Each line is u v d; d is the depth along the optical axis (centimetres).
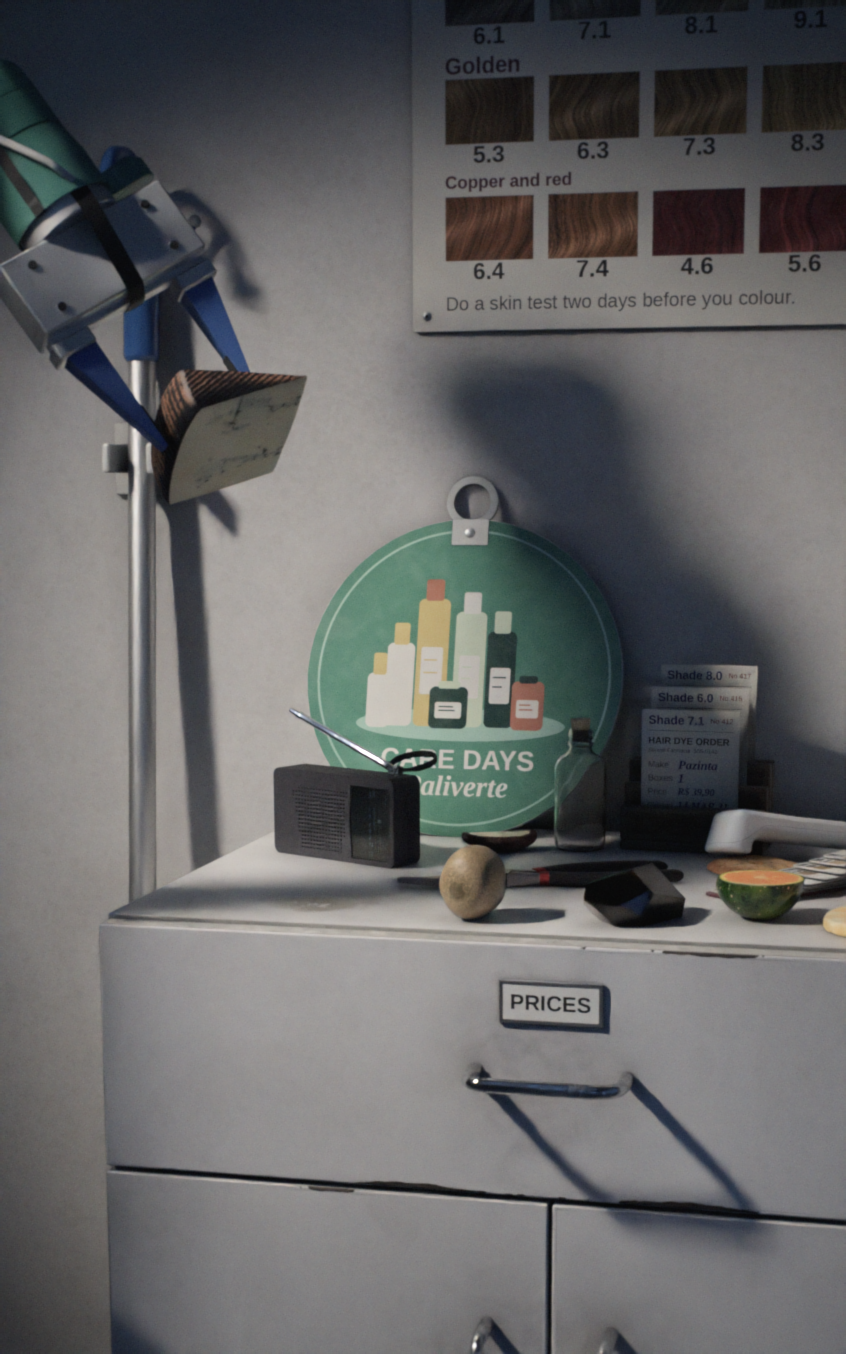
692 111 163.5
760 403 166.4
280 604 178.0
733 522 168.3
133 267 141.5
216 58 171.8
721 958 128.5
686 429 168.0
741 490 167.8
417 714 171.1
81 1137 190.2
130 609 176.1
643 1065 130.7
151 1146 139.2
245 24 170.8
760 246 163.9
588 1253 133.5
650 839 162.9
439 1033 133.4
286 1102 136.5
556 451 170.6
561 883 148.1
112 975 137.9
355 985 134.2
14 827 186.8
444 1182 134.9
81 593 181.9
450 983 132.7
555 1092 128.1
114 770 183.8
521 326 169.1
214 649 179.9
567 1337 134.7
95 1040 188.3
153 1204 139.9
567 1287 134.2
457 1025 133.0
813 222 162.8
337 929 135.5
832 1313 130.5
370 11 168.4
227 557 178.4
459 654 170.8
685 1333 132.9
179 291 144.0
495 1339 135.8
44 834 186.3
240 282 174.3
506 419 171.1
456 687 170.6
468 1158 134.3
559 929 134.1
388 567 172.9
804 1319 130.9
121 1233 140.7
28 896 187.6
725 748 161.6
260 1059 136.4
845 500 166.1
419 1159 135.1
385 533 174.9
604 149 165.4
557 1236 133.8
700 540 169.1
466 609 171.1
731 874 137.9
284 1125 136.8
